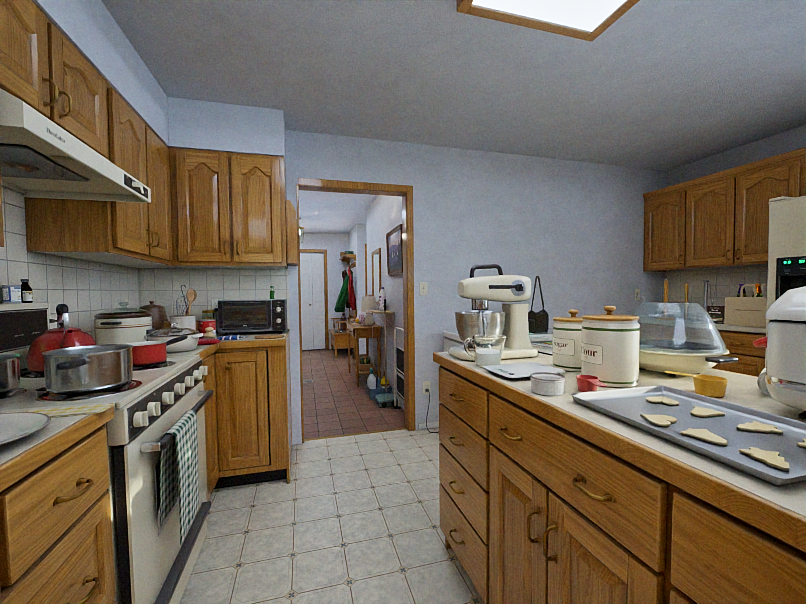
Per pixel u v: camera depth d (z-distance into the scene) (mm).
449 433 1482
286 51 1842
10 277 1388
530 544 970
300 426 2835
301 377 2824
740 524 497
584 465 765
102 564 862
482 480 1212
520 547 1005
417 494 2106
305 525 1833
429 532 1770
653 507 613
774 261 2299
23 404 935
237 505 2012
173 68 1964
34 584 641
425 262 3072
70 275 1754
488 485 1192
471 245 3183
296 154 2759
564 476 825
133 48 1785
